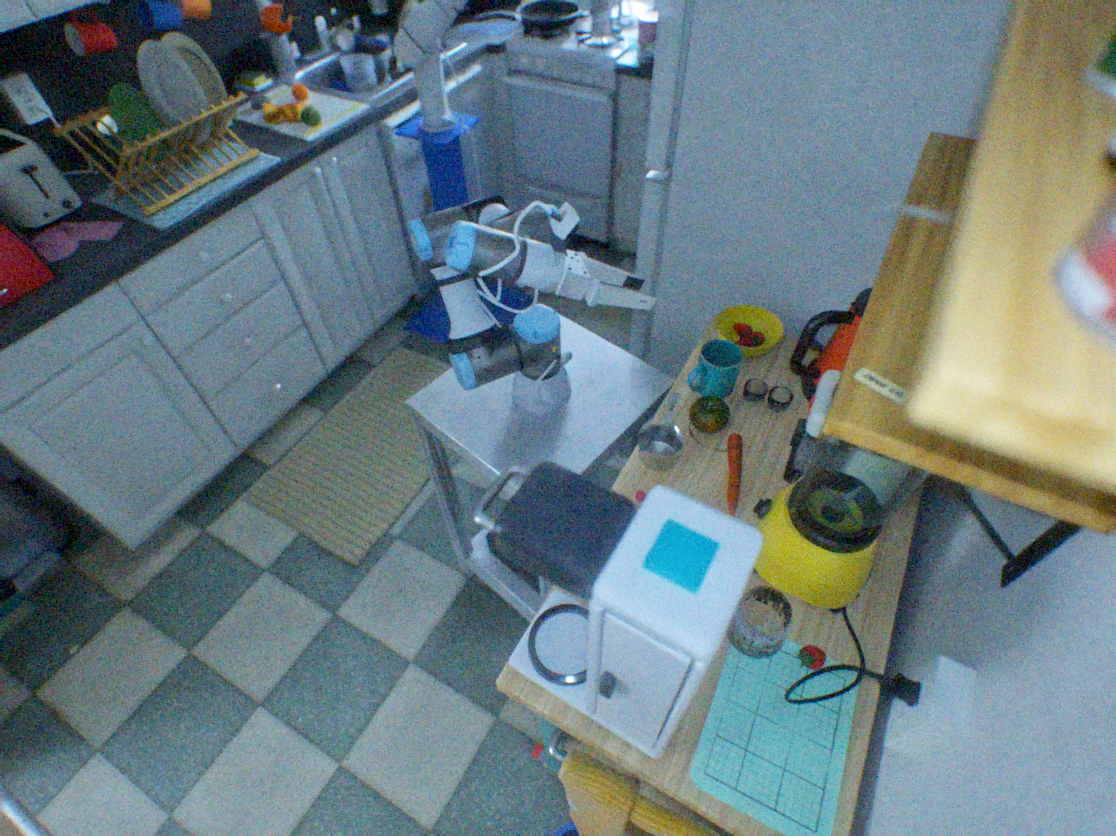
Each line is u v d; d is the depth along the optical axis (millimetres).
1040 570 592
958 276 213
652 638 505
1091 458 177
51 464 1610
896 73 950
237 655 1795
